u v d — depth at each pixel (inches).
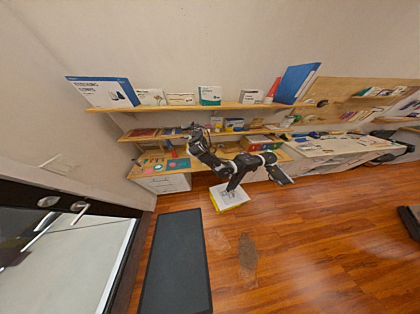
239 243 41.25
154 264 36.16
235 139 53.44
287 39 25.22
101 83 21.41
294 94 28.99
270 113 43.03
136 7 18.68
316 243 41.54
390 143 50.08
